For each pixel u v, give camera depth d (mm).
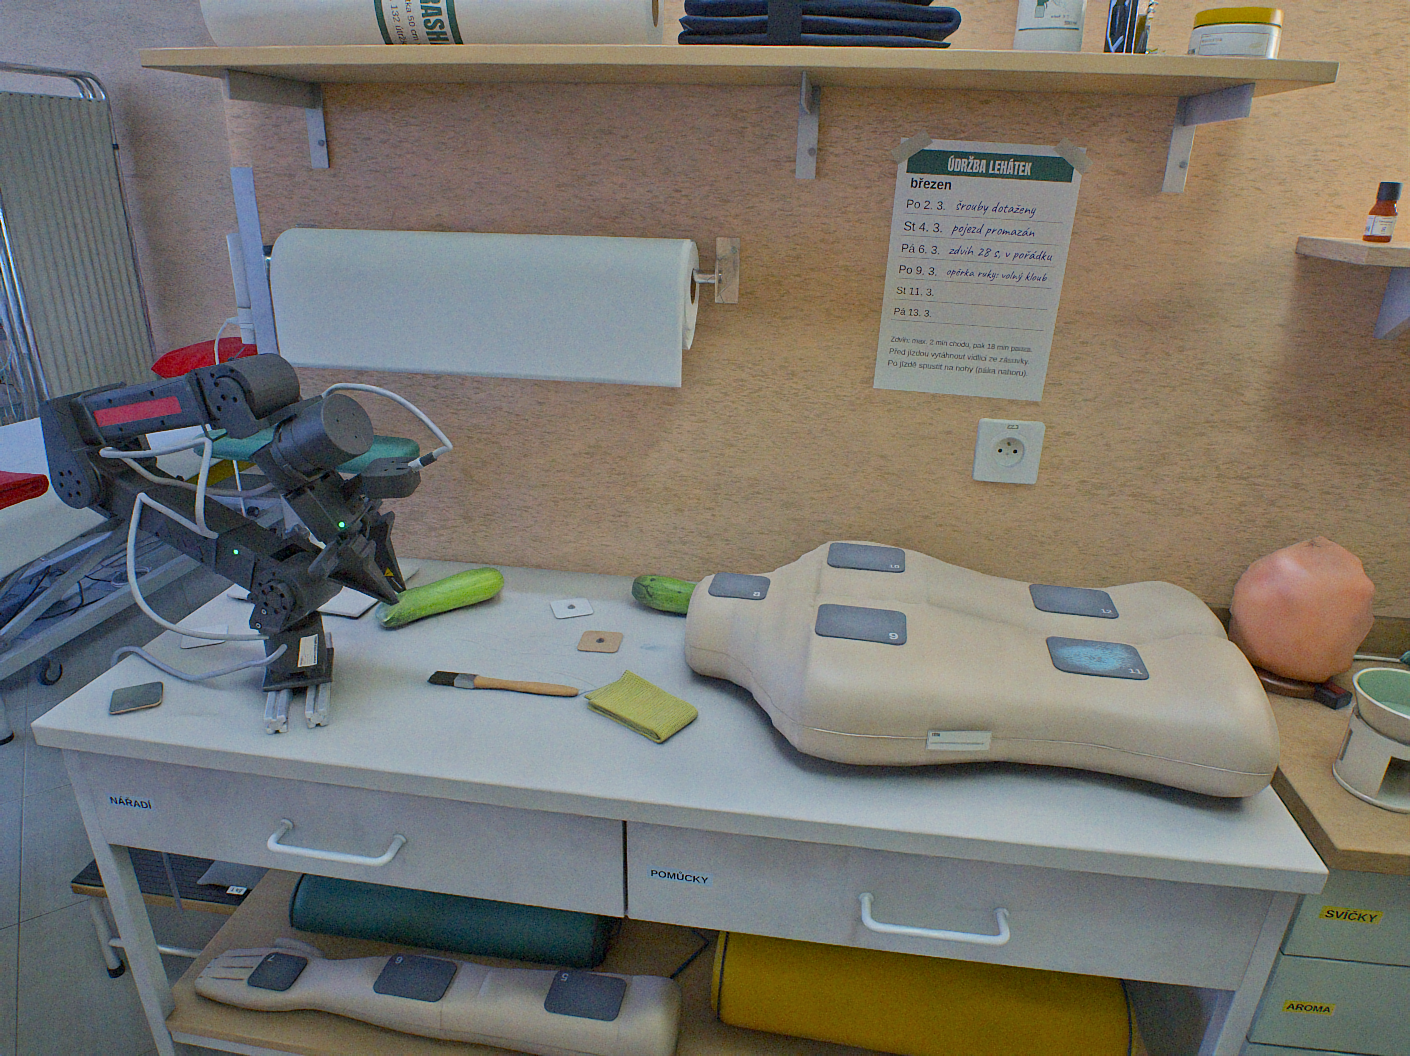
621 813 826
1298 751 941
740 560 1241
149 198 3596
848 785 844
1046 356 1083
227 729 898
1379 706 831
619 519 1244
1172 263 1025
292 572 890
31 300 3161
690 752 886
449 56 866
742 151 1046
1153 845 774
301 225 1148
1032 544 1174
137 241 3671
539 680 1004
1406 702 887
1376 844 806
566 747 888
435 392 1213
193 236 3630
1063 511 1151
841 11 831
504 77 986
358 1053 1055
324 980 1093
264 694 960
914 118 1008
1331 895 845
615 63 848
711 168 1058
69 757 935
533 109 1061
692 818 816
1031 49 867
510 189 1100
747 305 1112
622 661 1048
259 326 1212
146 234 3655
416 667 1022
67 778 2112
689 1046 1080
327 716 913
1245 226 999
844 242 1068
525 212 1107
